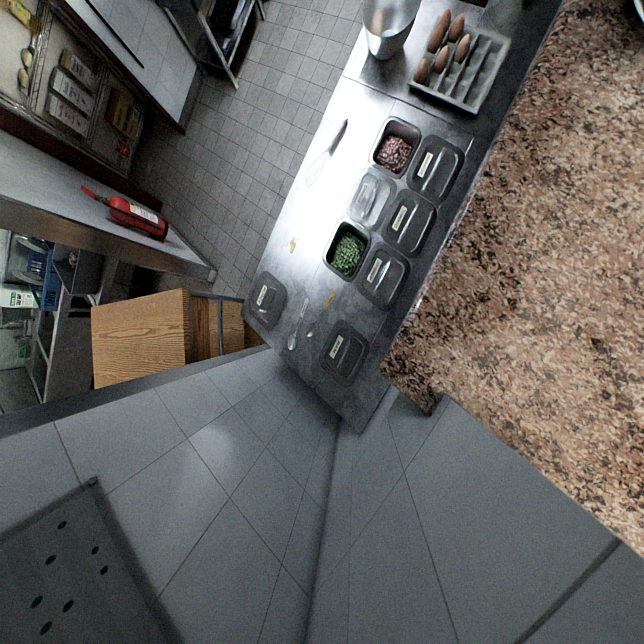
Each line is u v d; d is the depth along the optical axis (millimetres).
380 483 354
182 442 449
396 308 575
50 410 319
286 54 1634
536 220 254
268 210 1712
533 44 442
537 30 437
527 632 101
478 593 133
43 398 1513
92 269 1071
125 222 1189
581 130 233
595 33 224
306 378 672
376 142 579
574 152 237
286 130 1644
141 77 1557
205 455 463
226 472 465
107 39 1301
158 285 2233
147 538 288
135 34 1408
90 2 1140
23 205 685
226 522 381
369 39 514
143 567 262
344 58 1465
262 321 714
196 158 2004
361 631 214
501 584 123
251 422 661
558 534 109
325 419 1020
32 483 248
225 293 1882
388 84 565
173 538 309
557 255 247
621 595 79
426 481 246
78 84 1745
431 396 307
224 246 1880
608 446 230
